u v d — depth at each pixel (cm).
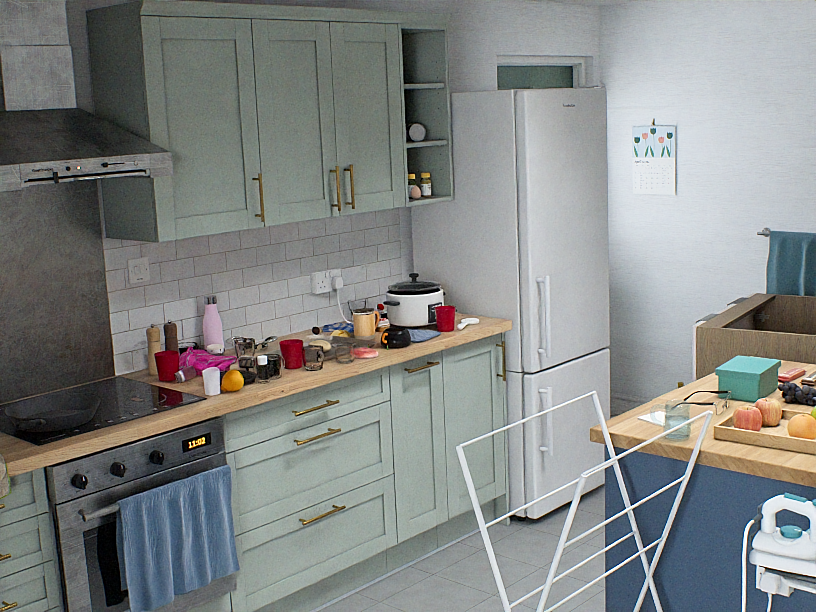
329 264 450.5
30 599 299.3
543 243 443.6
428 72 451.7
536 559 427.7
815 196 518.0
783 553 209.6
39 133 314.0
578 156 456.7
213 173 363.8
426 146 459.2
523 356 448.4
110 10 346.8
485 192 447.7
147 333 374.8
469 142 449.1
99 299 371.4
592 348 478.3
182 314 397.8
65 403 333.6
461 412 434.0
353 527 393.7
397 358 395.9
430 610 388.2
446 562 428.8
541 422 454.2
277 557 367.3
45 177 303.7
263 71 374.5
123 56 345.9
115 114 354.4
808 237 514.8
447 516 432.2
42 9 323.2
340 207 401.7
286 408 364.3
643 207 584.1
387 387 399.2
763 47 523.4
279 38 378.4
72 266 362.5
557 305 455.1
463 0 499.1
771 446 270.5
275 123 381.7
